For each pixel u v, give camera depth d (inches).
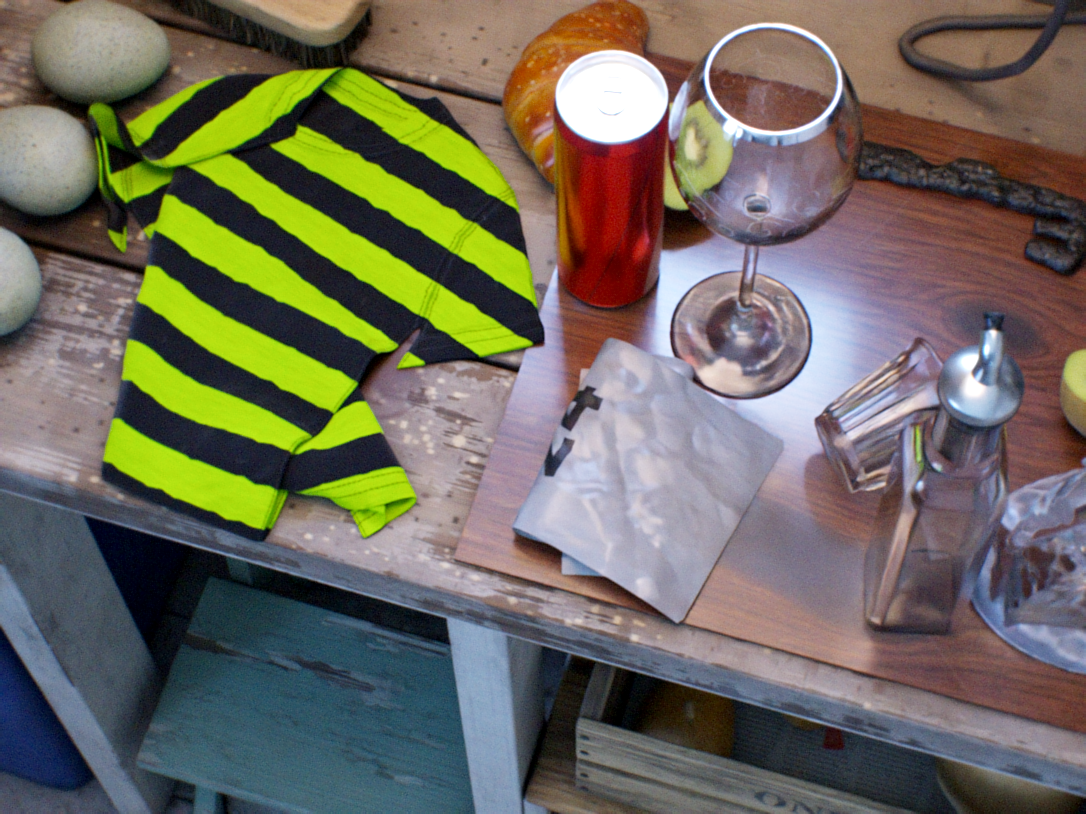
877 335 44.63
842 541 42.41
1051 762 40.47
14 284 43.47
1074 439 43.41
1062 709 40.68
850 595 41.86
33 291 43.90
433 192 46.53
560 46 45.79
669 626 41.76
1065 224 45.50
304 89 47.31
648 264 43.90
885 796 57.94
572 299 45.14
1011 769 41.38
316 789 67.65
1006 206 45.96
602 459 42.48
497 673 50.68
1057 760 40.40
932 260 45.48
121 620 65.66
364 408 43.64
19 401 44.33
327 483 42.63
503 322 44.92
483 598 42.13
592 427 42.80
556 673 78.21
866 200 46.23
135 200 46.55
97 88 46.48
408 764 68.00
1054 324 44.70
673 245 45.75
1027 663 41.13
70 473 43.52
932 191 46.32
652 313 44.95
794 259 45.54
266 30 48.08
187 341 44.55
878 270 45.38
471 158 46.94
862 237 45.78
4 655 63.54
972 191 45.92
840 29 48.61
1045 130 47.21
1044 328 44.66
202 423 43.35
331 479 42.64
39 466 43.61
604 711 54.39
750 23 48.72
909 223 45.93
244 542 43.22
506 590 42.17
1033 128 47.24
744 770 53.23
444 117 47.44
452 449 43.66
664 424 42.93
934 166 46.23
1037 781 41.52
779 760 58.47
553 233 46.09
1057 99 47.61
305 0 46.89
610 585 42.04
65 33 46.04
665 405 43.11
